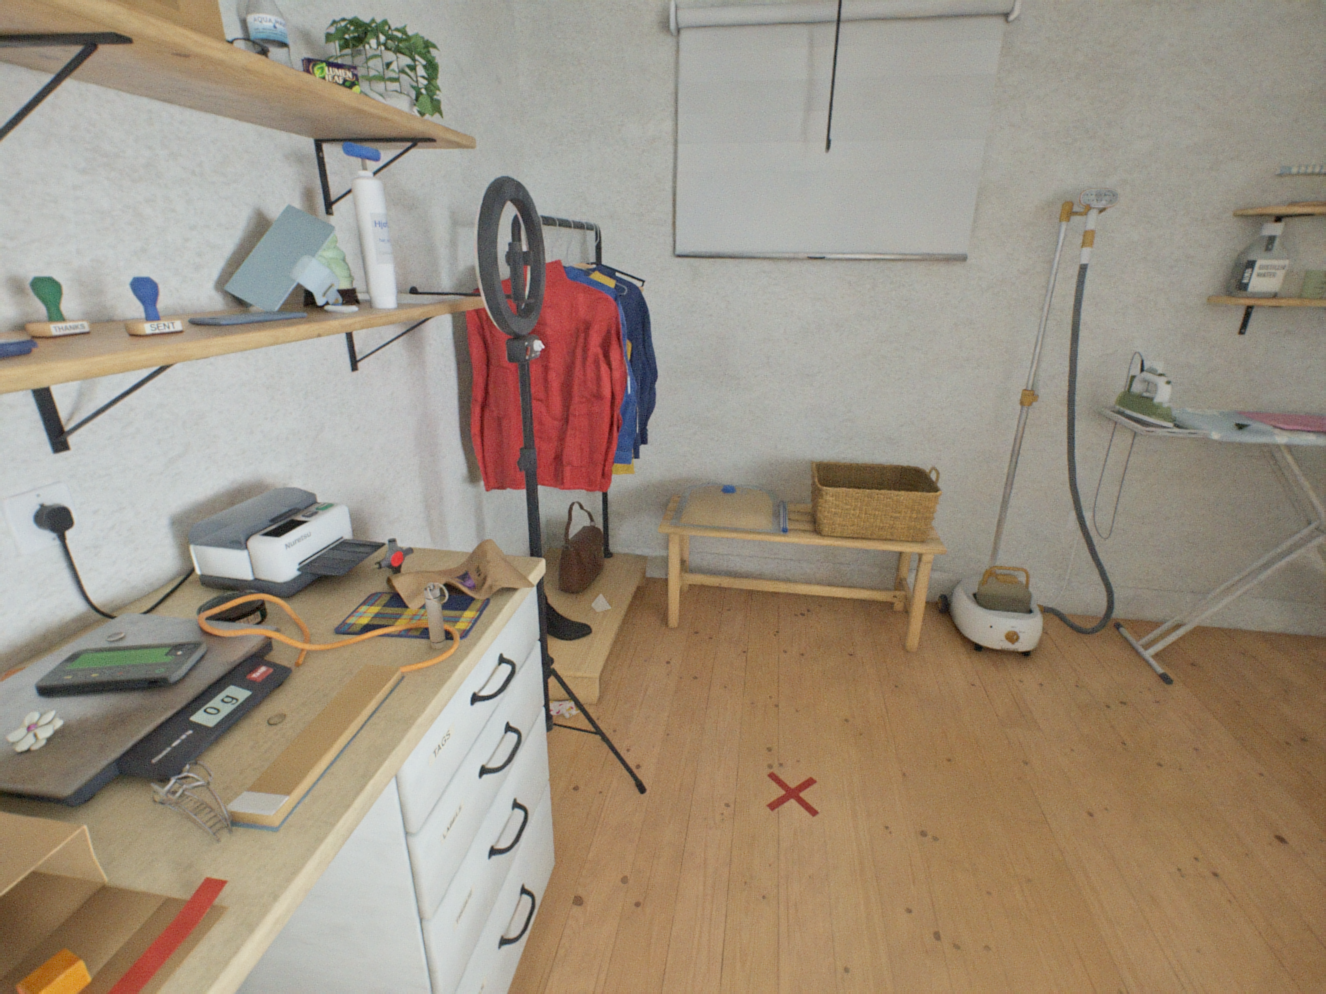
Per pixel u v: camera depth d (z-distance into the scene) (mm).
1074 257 2285
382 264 1225
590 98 2360
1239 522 2502
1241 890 1547
